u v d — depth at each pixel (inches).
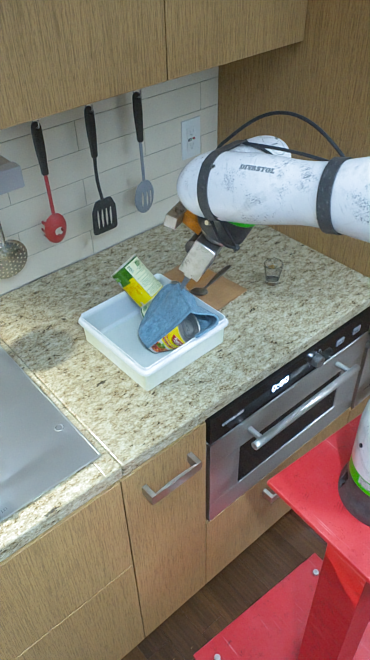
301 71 55.44
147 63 43.67
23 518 39.53
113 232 65.05
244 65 60.57
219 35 46.89
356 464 38.42
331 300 57.23
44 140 53.88
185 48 45.30
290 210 30.87
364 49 49.56
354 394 70.75
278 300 57.43
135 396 47.94
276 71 57.72
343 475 41.41
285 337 53.16
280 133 60.85
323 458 43.86
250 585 71.93
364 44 49.36
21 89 38.23
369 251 58.66
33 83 38.57
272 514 71.61
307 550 75.27
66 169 56.99
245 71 60.82
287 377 55.10
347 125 54.14
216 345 51.72
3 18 35.36
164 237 67.01
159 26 42.81
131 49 42.19
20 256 55.22
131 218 65.82
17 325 55.35
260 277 60.49
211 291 58.55
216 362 50.83
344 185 28.40
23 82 38.09
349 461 40.75
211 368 50.27
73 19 38.27
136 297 52.05
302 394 59.49
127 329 54.09
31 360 51.56
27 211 56.38
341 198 28.52
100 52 40.68
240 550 70.26
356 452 38.18
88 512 43.76
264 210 31.73
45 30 37.40
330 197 28.85
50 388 48.89
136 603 57.63
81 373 50.15
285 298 57.65
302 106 57.15
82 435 44.67
